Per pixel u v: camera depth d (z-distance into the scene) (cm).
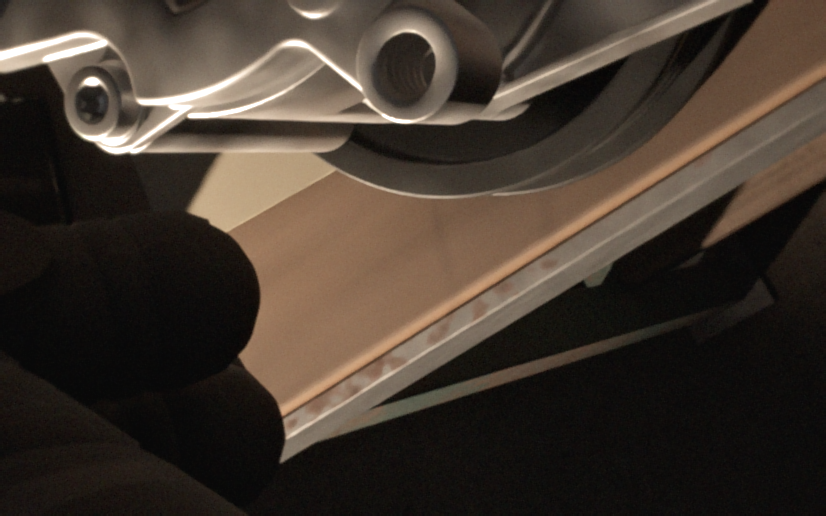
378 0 20.3
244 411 11.9
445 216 34.2
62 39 23.4
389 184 31.5
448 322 34.7
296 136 27.5
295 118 25.5
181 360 10.5
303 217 36.3
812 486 121.0
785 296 121.1
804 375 120.7
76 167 40.1
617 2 25.7
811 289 120.0
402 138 32.2
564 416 132.2
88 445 5.2
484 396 136.3
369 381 36.0
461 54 19.6
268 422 12.1
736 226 98.4
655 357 127.3
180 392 11.8
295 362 36.7
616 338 98.3
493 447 136.2
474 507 137.6
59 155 40.3
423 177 31.0
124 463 5.2
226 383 12.0
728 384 124.1
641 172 31.7
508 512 135.8
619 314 99.3
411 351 35.3
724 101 30.6
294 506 148.4
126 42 22.7
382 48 20.2
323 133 28.2
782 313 121.3
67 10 23.3
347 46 20.6
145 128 23.7
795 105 30.2
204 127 24.9
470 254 33.9
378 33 20.1
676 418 126.7
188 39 22.1
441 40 19.6
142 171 38.7
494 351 82.5
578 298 95.4
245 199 37.0
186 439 11.6
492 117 28.3
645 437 128.3
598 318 96.2
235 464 11.8
